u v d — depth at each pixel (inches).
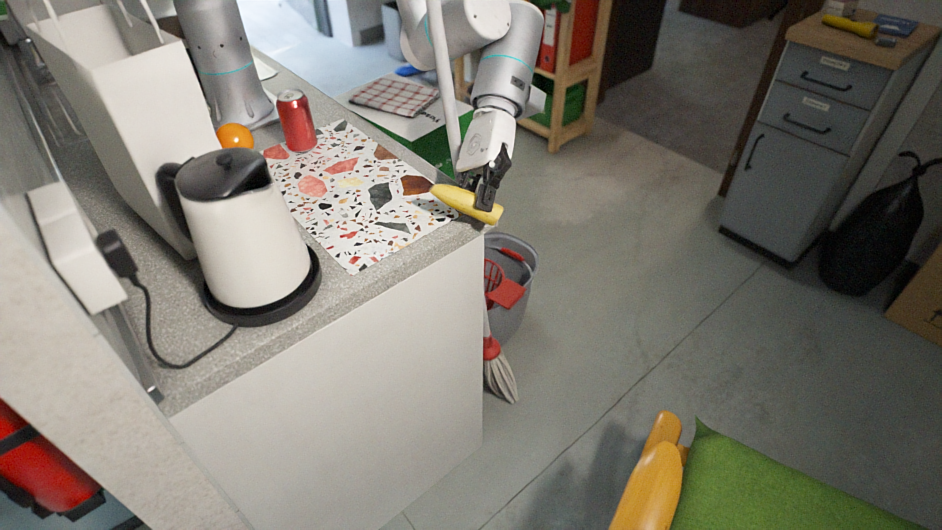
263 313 30.49
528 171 99.85
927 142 66.50
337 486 43.34
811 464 57.03
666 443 35.50
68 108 51.69
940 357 66.68
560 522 53.48
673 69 131.35
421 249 35.04
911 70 60.53
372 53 143.25
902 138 67.09
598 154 103.58
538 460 58.44
